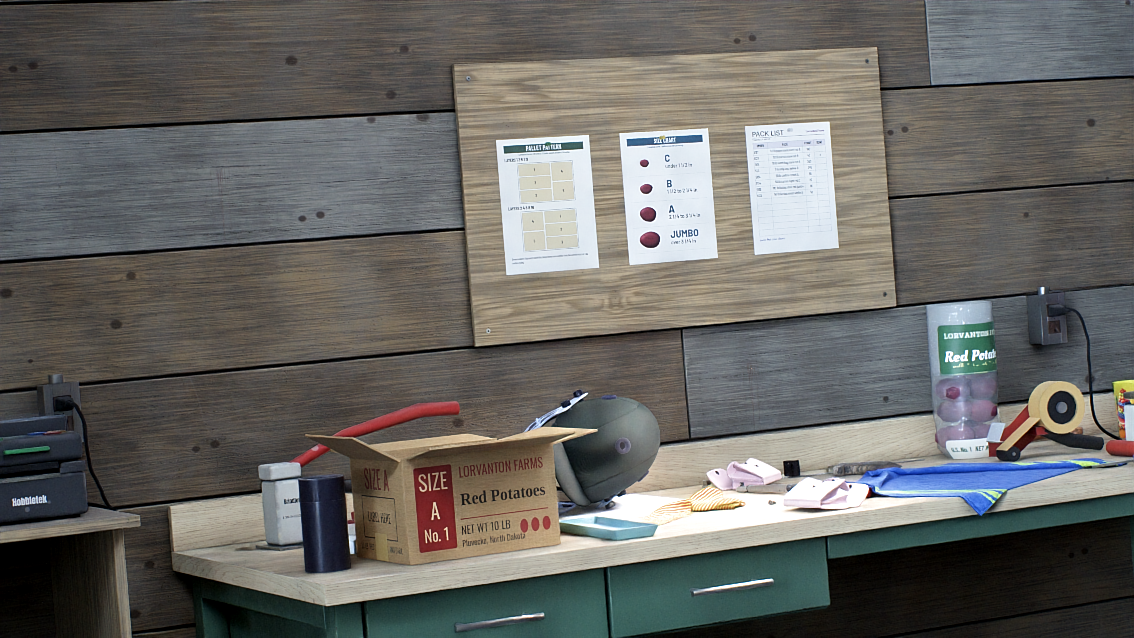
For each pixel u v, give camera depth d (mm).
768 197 5693
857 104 5802
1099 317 6122
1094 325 6115
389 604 4465
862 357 5820
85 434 4806
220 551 5009
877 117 5826
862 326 5821
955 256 5941
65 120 5004
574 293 5475
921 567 5884
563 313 5463
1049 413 5606
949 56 5940
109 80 5044
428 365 5341
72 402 4867
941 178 5926
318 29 5242
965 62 5960
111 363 5038
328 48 5252
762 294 5684
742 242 5663
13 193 4955
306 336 5222
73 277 5007
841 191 5780
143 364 5068
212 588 4970
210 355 5130
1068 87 6092
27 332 4965
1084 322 5896
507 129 5409
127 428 5050
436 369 5349
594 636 4643
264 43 5190
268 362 5184
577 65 5485
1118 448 5504
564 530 4865
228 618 5184
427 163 5346
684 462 5583
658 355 5585
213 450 5129
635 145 5545
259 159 5180
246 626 4969
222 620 5053
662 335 5590
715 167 5634
